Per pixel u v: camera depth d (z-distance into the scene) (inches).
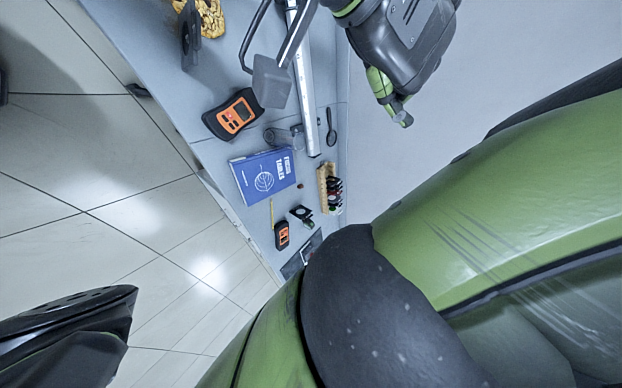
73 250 31.58
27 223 27.80
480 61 16.10
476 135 18.81
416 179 26.01
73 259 32.00
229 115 13.79
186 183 40.14
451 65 17.28
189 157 38.83
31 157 26.11
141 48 10.26
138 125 31.50
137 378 49.23
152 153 34.00
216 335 67.04
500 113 16.96
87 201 30.48
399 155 25.71
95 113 28.12
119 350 6.45
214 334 65.96
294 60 17.38
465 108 18.22
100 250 33.79
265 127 18.07
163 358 52.81
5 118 24.37
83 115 27.50
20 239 27.99
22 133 25.23
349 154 32.45
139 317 43.35
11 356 6.14
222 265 57.05
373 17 4.66
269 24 15.11
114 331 6.85
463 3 15.27
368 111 25.21
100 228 32.67
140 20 10.03
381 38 4.97
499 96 16.46
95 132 28.64
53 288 31.92
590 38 13.25
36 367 5.21
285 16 16.01
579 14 13.08
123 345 6.68
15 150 25.34
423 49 5.46
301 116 21.78
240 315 74.65
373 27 4.78
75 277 33.05
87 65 26.63
